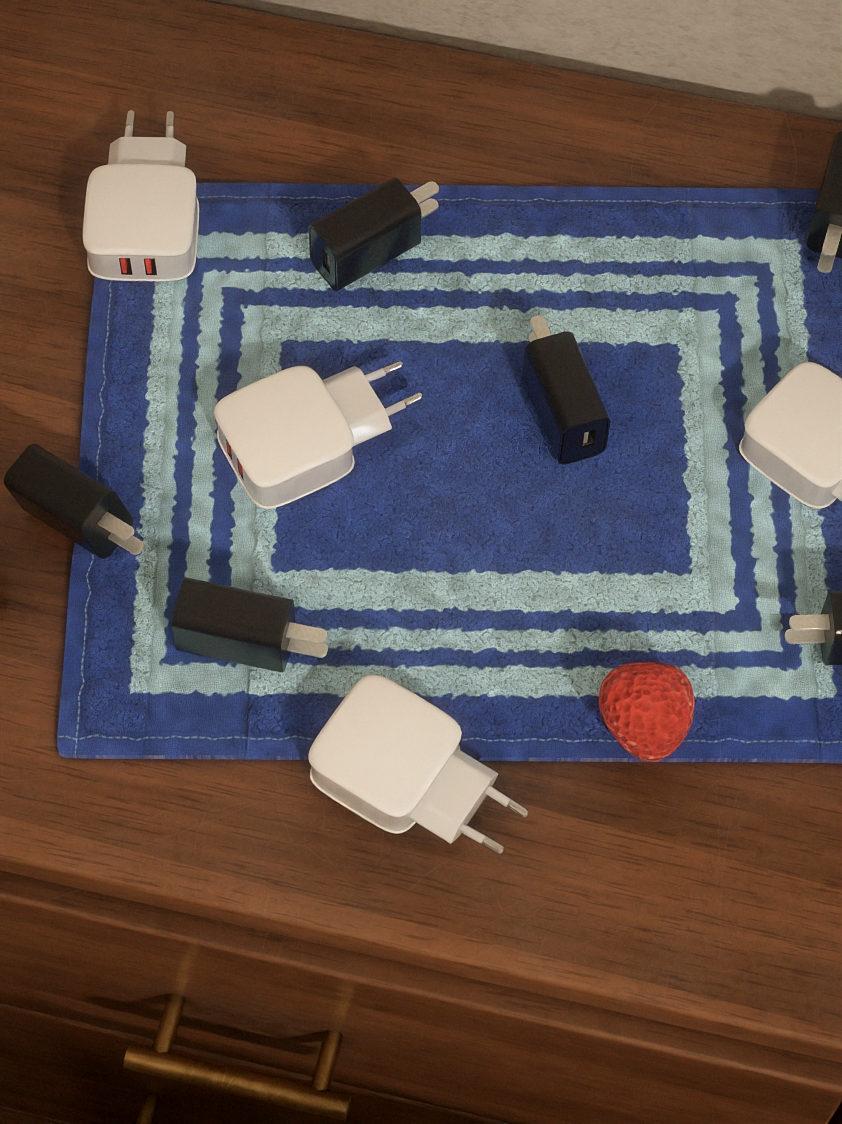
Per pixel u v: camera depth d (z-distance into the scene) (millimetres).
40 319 1081
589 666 1001
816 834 973
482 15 1160
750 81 1157
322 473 1026
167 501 1035
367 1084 1102
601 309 1081
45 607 1017
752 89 1162
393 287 1085
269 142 1126
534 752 984
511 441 1050
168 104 1136
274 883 962
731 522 1032
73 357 1073
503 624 1010
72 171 1118
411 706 965
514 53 1179
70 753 982
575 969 947
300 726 988
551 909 958
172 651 1003
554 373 1028
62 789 980
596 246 1096
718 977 946
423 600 1015
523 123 1132
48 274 1092
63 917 987
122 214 1071
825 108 1161
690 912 958
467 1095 1080
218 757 984
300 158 1122
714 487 1040
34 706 996
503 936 953
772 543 1028
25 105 1135
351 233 1060
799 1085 955
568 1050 985
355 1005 999
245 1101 1182
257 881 962
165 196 1076
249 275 1088
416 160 1122
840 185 1073
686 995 942
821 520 1033
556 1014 963
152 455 1045
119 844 969
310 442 1019
